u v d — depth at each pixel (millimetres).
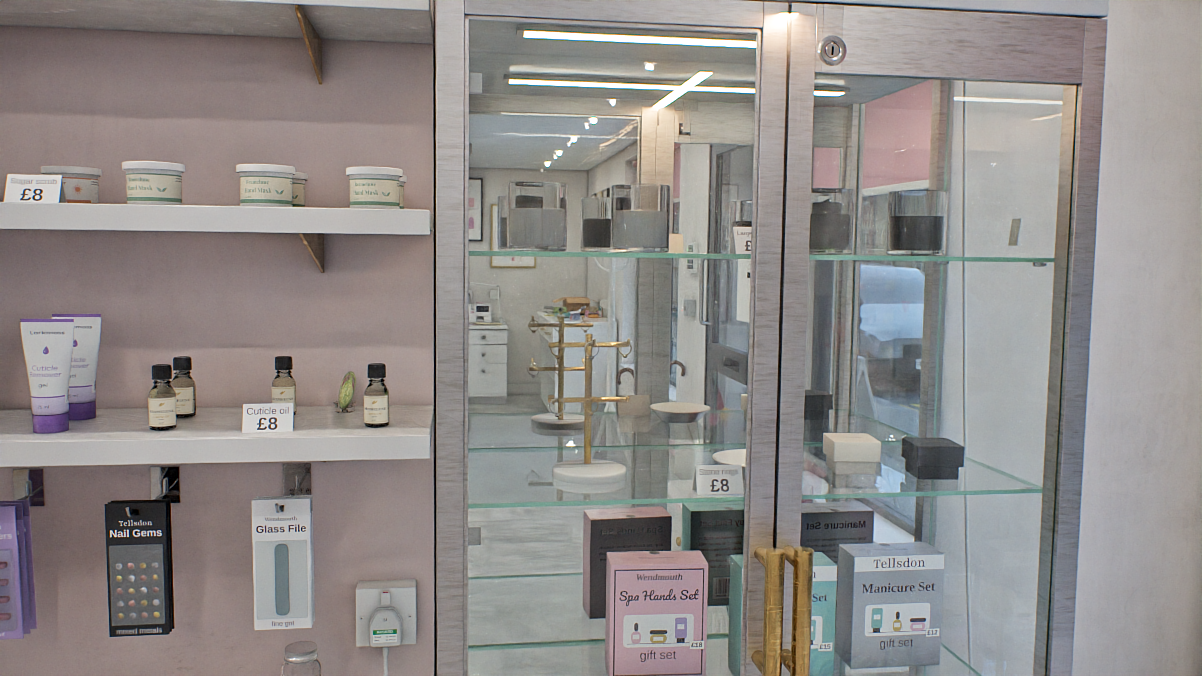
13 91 1288
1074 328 1156
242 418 1270
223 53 1322
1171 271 1607
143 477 1354
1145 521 1639
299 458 1155
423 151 1373
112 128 1309
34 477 1331
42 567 1344
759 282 1093
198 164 1330
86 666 1364
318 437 1156
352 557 1407
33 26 1281
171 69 1314
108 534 1229
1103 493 1623
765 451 1111
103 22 1253
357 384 1387
